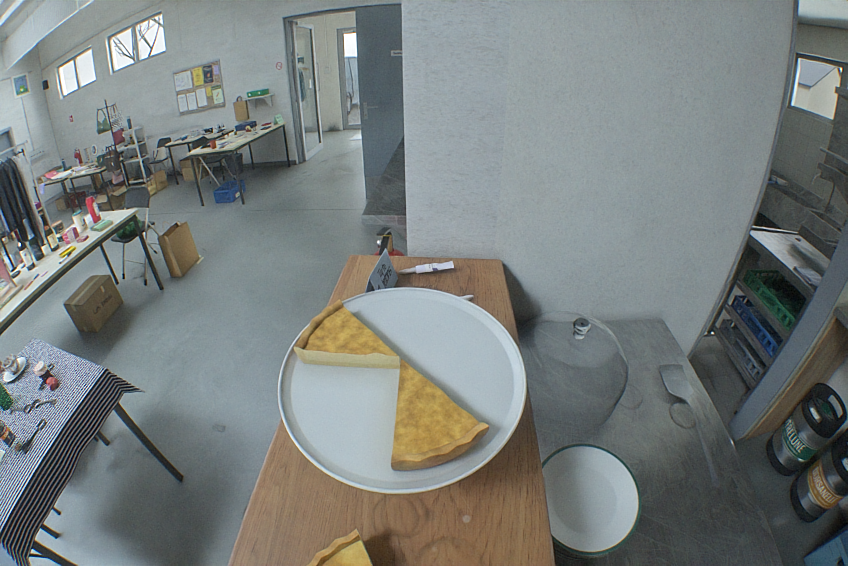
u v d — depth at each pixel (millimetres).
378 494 339
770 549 266
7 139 3775
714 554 309
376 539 293
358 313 446
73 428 662
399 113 3579
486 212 716
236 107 4891
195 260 2855
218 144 3886
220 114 5008
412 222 741
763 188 589
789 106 2316
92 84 4579
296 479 347
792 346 961
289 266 2793
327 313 408
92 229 1835
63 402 692
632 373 679
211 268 2770
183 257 2660
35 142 4568
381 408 323
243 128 4615
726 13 423
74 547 718
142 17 4010
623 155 621
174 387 1660
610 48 518
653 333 780
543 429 587
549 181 668
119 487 1066
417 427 283
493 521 308
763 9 389
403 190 1578
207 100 4866
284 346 2016
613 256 743
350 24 6528
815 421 816
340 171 4979
